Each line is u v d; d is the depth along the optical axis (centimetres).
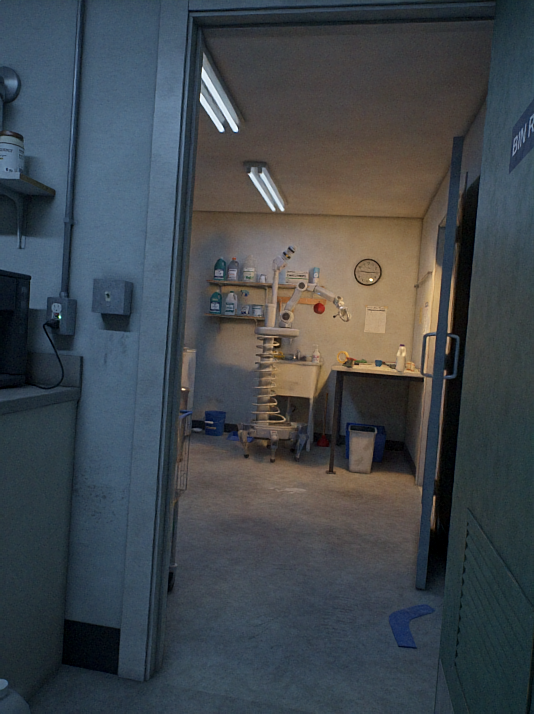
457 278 311.3
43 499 153.2
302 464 462.6
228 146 375.0
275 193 474.7
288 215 567.5
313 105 298.9
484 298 126.4
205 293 585.9
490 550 102.0
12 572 141.4
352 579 246.7
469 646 113.6
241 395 581.4
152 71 161.0
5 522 136.9
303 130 336.1
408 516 343.2
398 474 451.9
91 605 168.9
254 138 356.0
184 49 157.7
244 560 258.8
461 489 135.1
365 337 556.2
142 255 163.0
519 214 102.6
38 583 154.0
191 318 589.4
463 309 289.1
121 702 155.5
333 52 242.2
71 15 165.2
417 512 352.7
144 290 161.8
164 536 169.0
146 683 164.6
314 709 158.5
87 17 164.3
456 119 303.6
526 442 87.9
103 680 164.5
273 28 159.4
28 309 157.8
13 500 139.4
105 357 166.0
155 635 168.7
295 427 505.7
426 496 238.5
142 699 157.4
